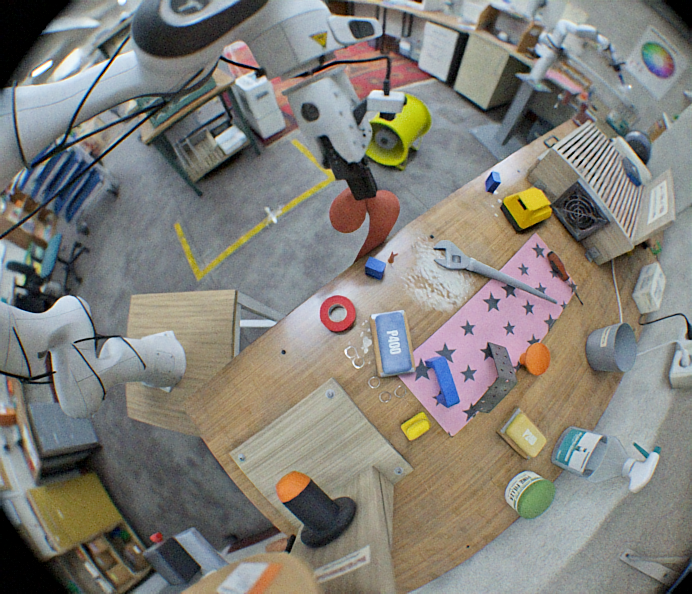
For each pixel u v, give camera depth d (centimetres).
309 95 17.1
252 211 148.4
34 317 14.1
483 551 31.9
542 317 42.9
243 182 154.5
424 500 35.0
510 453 37.0
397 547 32.2
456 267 43.8
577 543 18.0
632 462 18.0
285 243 143.0
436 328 42.6
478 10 115.7
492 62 127.6
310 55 14.1
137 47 5.6
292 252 141.7
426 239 46.6
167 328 59.2
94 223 149.7
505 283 42.7
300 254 141.5
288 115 172.0
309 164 158.0
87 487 69.1
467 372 40.4
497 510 33.9
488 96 159.7
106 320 127.7
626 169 39.5
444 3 119.8
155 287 135.0
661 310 40.4
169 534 89.6
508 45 108.2
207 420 37.5
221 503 103.5
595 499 23.5
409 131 127.4
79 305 26.6
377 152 150.6
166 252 141.3
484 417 38.9
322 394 37.9
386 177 155.9
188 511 98.8
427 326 42.6
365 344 41.7
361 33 14.9
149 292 134.1
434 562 30.8
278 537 88.2
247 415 38.2
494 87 147.4
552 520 27.5
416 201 151.7
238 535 97.7
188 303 61.1
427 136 167.8
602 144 46.9
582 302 44.4
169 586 53.8
